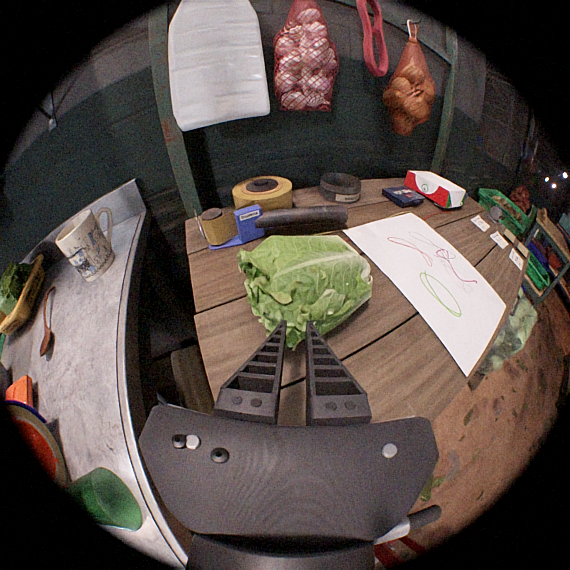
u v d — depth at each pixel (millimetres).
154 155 308
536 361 592
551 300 874
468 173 770
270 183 343
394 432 53
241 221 293
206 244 332
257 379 90
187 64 146
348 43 220
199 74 167
